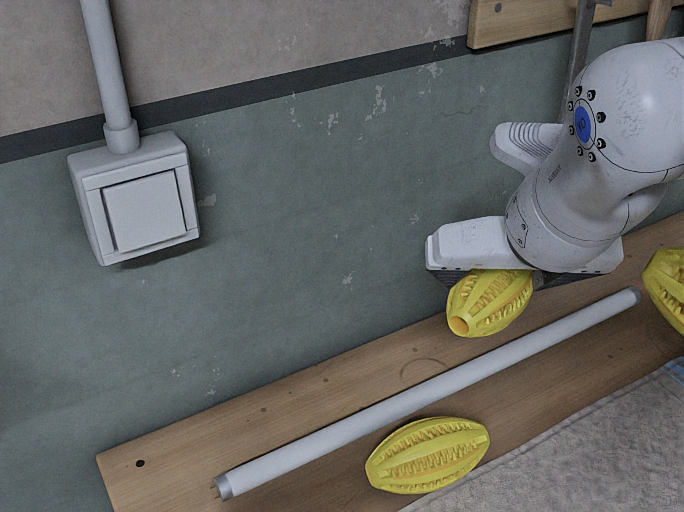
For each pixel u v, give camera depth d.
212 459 0.719
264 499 0.679
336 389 0.798
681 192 1.079
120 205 0.539
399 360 0.835
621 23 0.799
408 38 0.656
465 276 0.636
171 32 0.537
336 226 0.736
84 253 0.599
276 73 0.603
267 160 0.647
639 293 0.880
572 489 0.677
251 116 0.613
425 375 0.814
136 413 0.730
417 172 0.756
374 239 0.777
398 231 0.790
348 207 0.731
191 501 0.678
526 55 0.747
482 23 0.672
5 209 0.542
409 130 0.718
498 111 0.771
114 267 0.622
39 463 0.697
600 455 0.712
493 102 0.759
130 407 0.721
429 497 0.673
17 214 0.550
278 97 0.617
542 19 0.710
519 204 0.465
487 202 0.845
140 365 0.698
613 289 0.941
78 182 0.522
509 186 0.850
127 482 0.696
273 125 0.630
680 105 0.298
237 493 0.656
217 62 0.570
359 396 0.789
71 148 0.544
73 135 0.540
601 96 0.312
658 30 0.743
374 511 0.667
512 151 0.491
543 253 0.463
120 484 0.694
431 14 0.655
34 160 0.534
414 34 0.657
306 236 0.722
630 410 0.761
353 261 0.778
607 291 0.938
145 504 0.675
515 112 0.786
